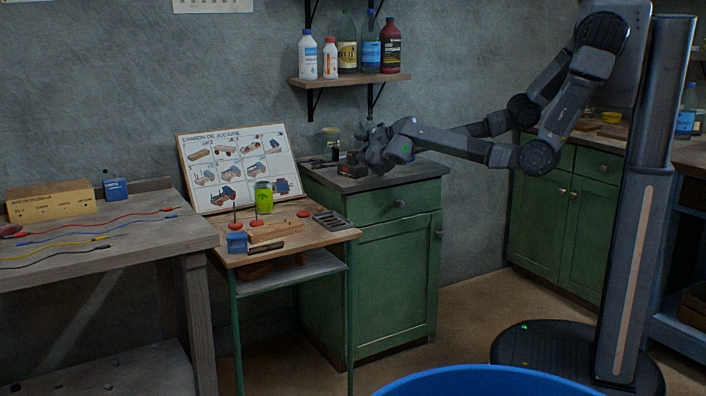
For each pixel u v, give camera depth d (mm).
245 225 2001
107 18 1940
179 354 2167
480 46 2798
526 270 3256
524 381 1187
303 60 2236
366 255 2260
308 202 2223
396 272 2368
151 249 1585
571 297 3009
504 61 2906
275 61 2287
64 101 1947
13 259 1515
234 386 2363
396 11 2502
